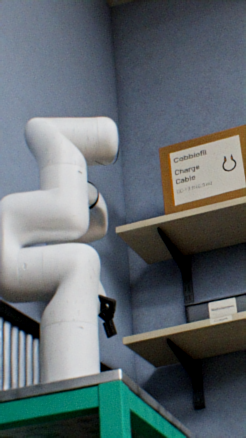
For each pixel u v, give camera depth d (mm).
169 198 2471
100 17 3044
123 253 2691
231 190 2419
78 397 1147
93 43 2894
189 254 2645
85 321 1406
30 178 2139
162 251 2601
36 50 2380
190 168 2491
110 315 1991
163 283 2660
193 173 2481
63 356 1365
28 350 1875
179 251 2611
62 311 1400
